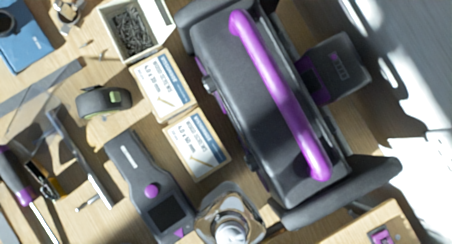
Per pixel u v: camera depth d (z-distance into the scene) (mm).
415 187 784
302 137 526
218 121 774
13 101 765
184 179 769
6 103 764
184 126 727
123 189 768
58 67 778
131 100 765
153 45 775
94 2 785
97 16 783
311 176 567
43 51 765
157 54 733
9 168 739
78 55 780
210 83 615
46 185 715
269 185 649
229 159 724
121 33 762
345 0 640
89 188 767
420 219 851
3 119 773
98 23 783
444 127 572
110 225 764
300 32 783
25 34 765
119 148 742
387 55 611
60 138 772
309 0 772
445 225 750
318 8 753
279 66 593
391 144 780
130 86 777
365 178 566
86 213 765
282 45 603
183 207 737
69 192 767
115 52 780
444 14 447
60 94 776
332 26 739
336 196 564
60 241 763
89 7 784
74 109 775
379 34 599
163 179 740
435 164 657
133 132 751
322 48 641
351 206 1041
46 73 778
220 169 770
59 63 779
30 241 762
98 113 713
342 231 844
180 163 770
